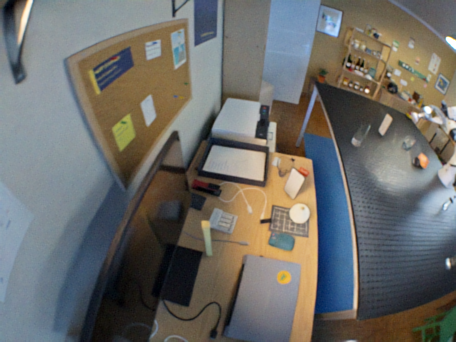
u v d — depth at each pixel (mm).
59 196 274
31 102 171
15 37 80
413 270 449
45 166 232
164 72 571
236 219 756
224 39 1161
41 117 202
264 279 588
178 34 570
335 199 1466
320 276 1038
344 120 1142
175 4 483
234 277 610
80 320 280
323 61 2724
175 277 584
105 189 429
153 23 431
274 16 2030
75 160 312
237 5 950
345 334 868
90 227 376
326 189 1536
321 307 891
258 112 1232
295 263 627
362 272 488
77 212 330
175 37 559
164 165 413
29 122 178
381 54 2182
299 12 1900
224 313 517
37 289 175
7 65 92
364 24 1954
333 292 952
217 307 531
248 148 1052
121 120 427
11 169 152
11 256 132
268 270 611
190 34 692
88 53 249
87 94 290
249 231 737
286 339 433
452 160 695
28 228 188
